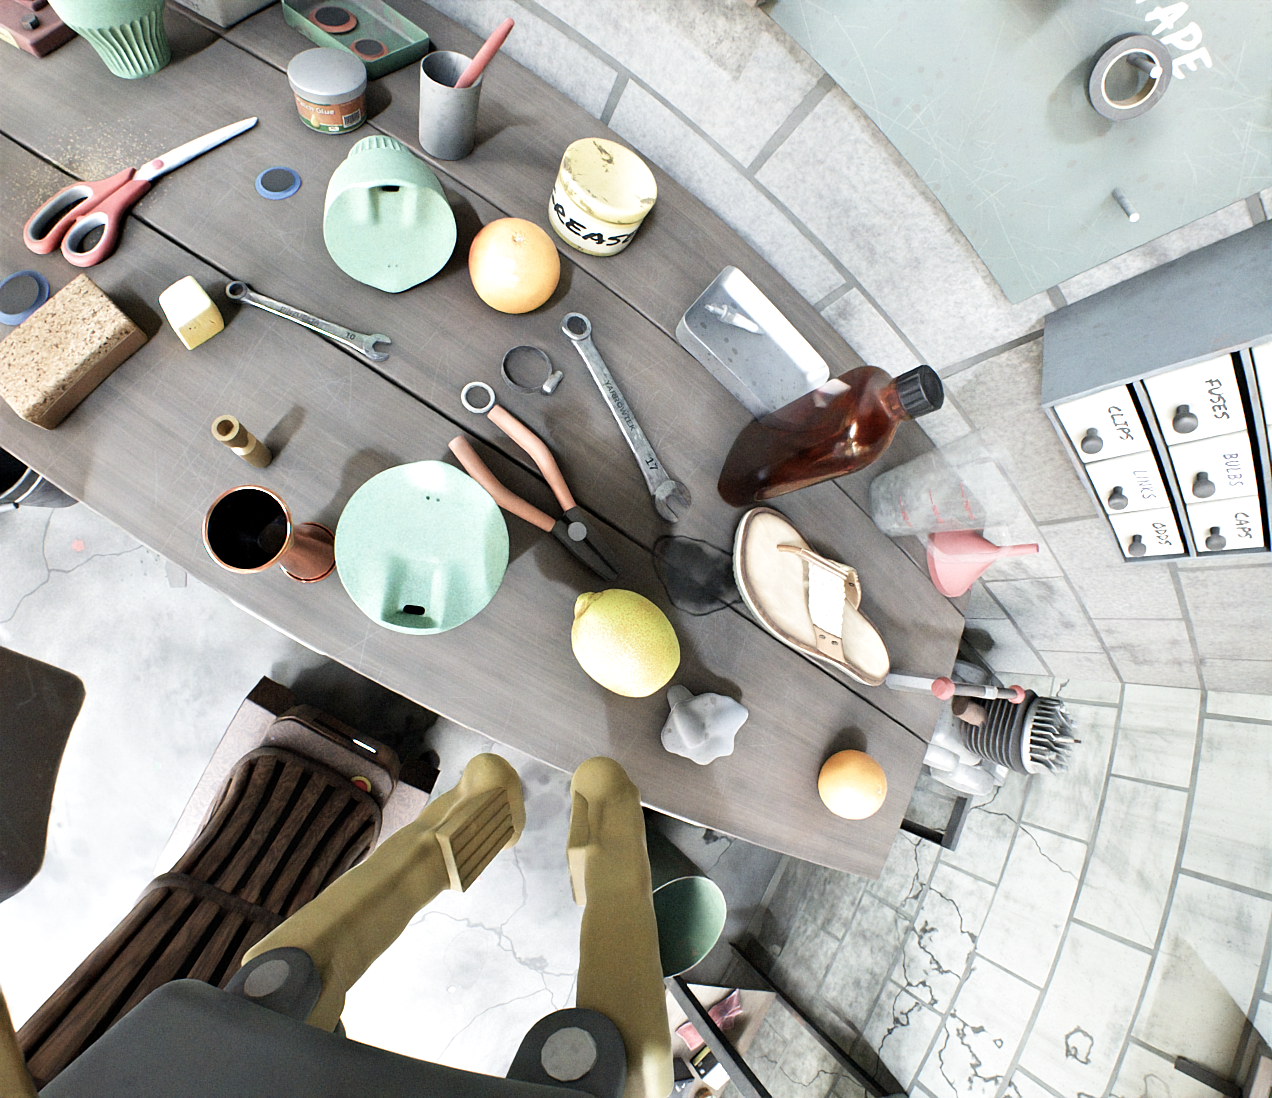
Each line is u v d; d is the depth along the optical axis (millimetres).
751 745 437
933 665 576
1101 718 901
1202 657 655
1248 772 590
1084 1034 589
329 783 782
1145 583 607
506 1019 1070
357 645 301
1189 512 335
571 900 1182
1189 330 241
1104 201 262
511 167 364
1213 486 284
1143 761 776
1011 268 357
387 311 317
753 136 382
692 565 419
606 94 395
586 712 369
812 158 376
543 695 355
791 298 503
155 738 794
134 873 737
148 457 243
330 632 293
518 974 1099
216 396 264
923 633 568
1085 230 290
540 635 357
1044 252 326
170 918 377
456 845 116
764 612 431
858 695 515
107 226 216
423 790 933
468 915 1062
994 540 748
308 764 768
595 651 316
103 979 266
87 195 211
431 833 115
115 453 233
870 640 493
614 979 72
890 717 539
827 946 1166
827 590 409
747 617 446
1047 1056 613
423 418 328
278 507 203
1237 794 591
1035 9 184
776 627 440
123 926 336
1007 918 843
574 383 381
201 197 253
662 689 399
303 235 289
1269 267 194
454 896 1052
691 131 402
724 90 351
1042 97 228
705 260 452
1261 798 552
